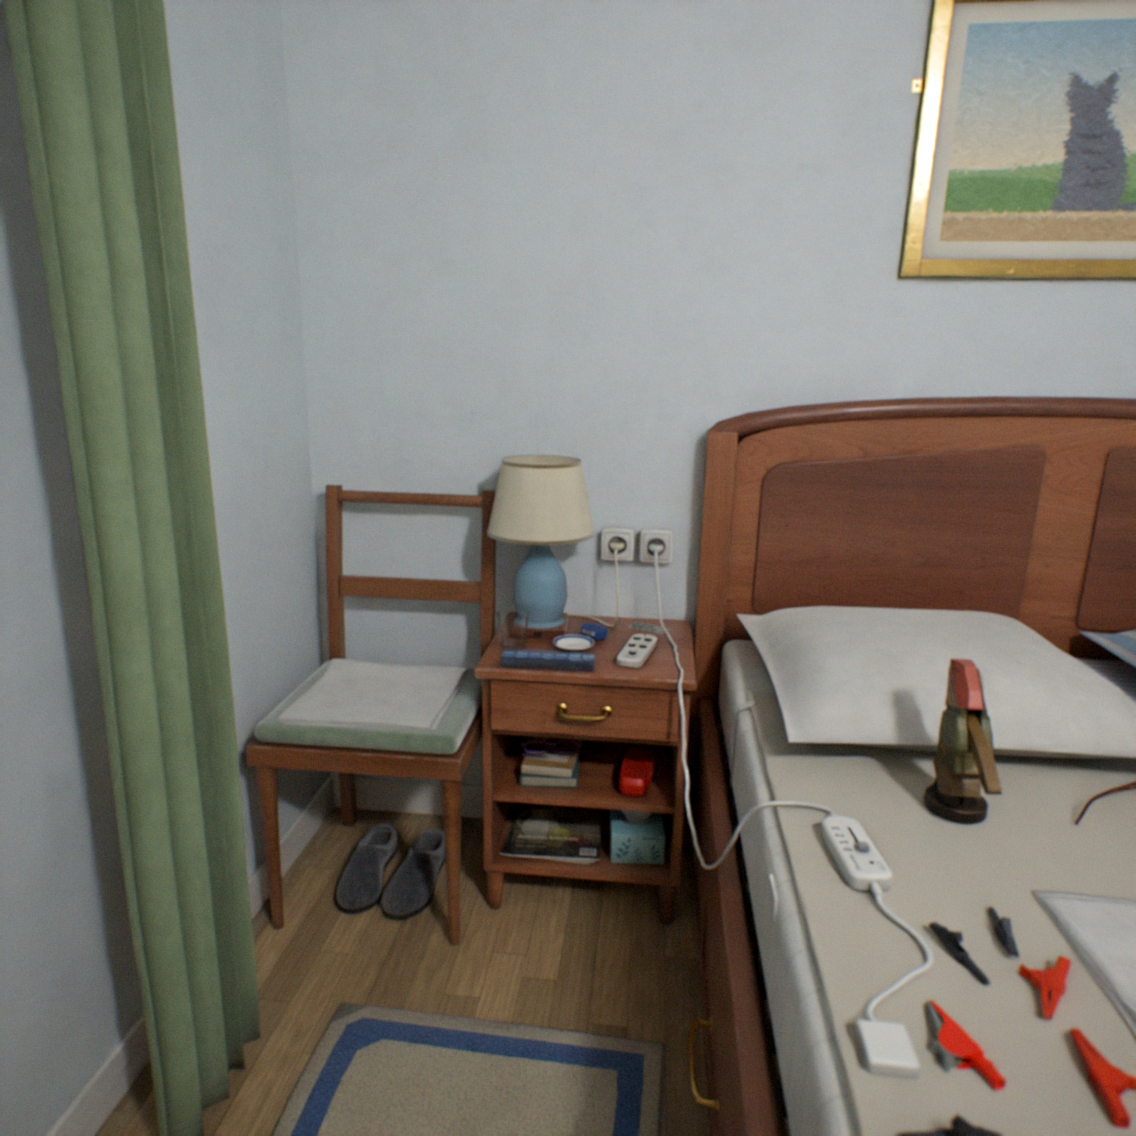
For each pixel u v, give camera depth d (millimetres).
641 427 1844
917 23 1594
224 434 1556
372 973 1596
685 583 1924
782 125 1662
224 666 1236
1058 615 1794
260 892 1768
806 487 1775
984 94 1603
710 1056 1321
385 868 1911
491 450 1894
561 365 1828
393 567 1993
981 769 1032
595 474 1882
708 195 1709
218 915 1280
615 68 1668
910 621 1521
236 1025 1334
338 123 1751
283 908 1777
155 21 1013
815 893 954
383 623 2033
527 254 1776
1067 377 1723
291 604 1878
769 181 1690
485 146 1731
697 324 1775
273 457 1757
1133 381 1712
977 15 1572
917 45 1603
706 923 1526
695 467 1853
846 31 1609
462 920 1749
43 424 1101
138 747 1062
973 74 1597
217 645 1224
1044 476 1724
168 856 1115
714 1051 1301
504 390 1856
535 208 1751
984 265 1668
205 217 1462
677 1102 1336
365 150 1759
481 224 1771
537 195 1744
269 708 1793
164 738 1125
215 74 1476
